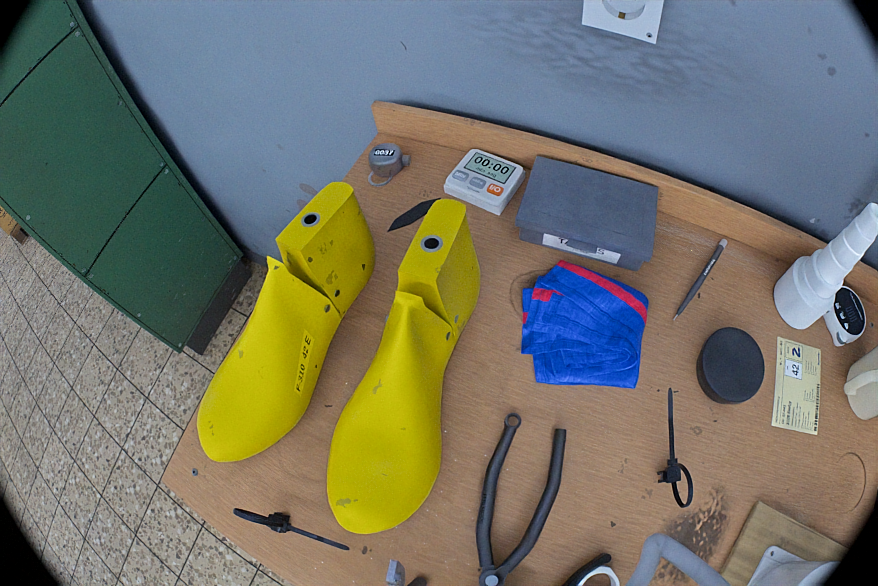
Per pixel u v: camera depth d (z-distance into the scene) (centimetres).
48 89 61.2
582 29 39.0
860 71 23.3
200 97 80.8
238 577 102.8
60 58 60.7
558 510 33.7
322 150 79.7
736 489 31.4
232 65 67.4
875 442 28.7
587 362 38.8
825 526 26.1
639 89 41.8
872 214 24.5
